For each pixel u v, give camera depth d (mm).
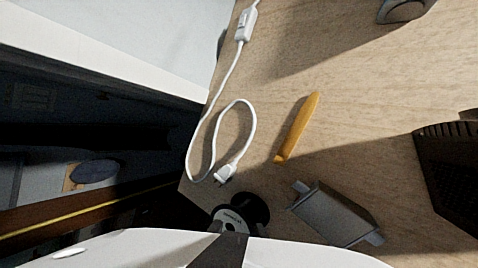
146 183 1137
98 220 714
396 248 112
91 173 814
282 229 161
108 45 134
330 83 149
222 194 213
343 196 130
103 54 129
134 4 139
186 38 192
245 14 194
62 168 790
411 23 120
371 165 125
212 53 235
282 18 187
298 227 152
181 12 176
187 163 260
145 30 153
